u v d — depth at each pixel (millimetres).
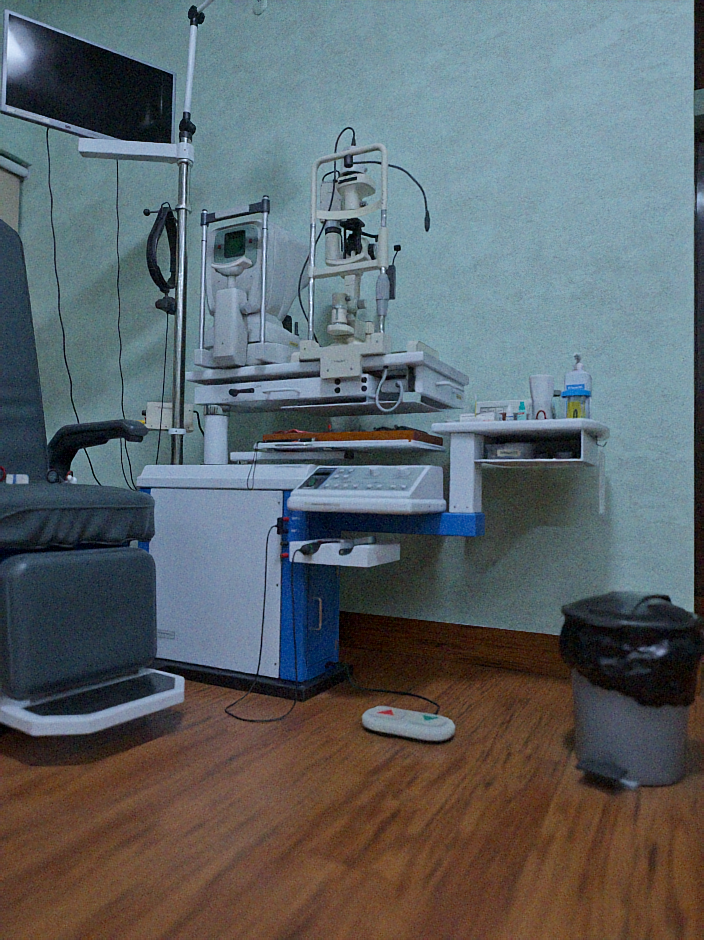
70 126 2014
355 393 1716
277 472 1763
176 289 2055
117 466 2790
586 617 1239
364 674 1912
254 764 1270
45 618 1330
